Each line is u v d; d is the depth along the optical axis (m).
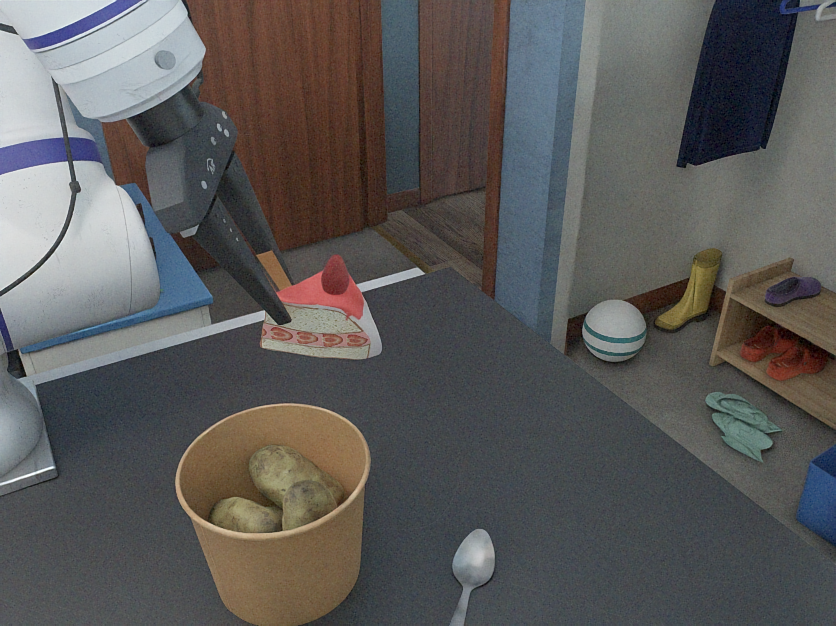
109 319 0.908
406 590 0.764
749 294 2.171
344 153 2.902
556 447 0.942
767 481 1.903
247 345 1.136
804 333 2.000
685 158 1.947
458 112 3.233
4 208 0.820
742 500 0.865
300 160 2.824
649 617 0.736
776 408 2.145
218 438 0.767
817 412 2.038
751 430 1.996
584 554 0.801
